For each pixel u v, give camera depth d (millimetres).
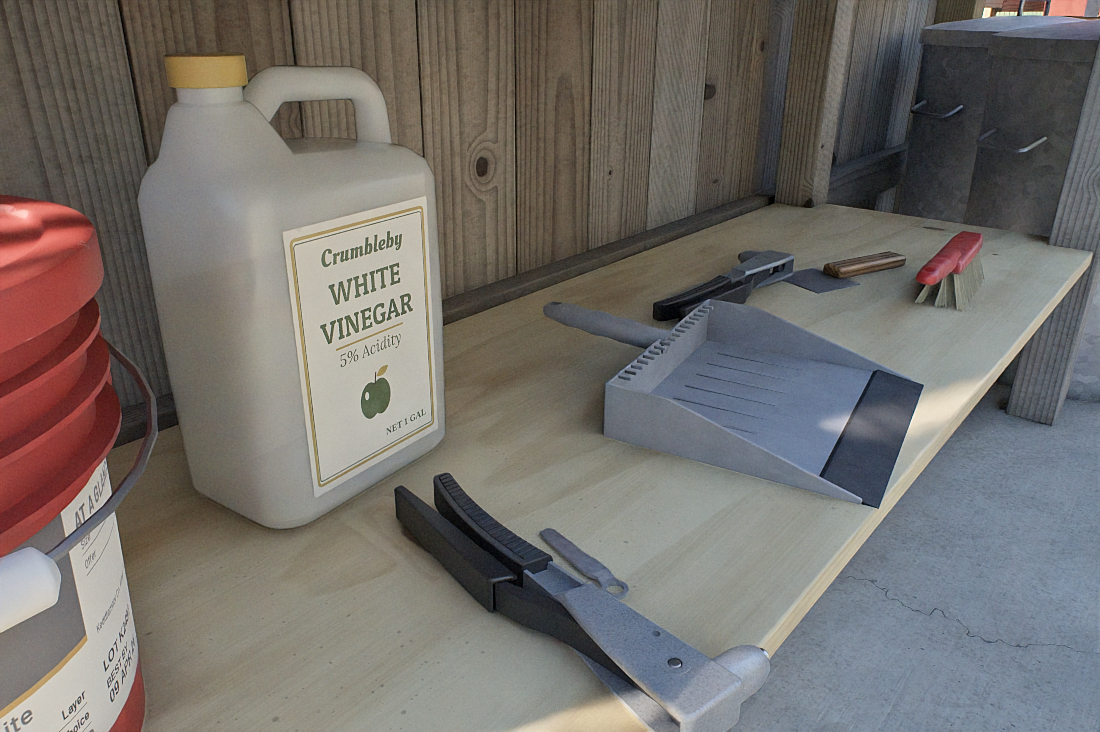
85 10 616
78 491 335
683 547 548
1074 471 1196
